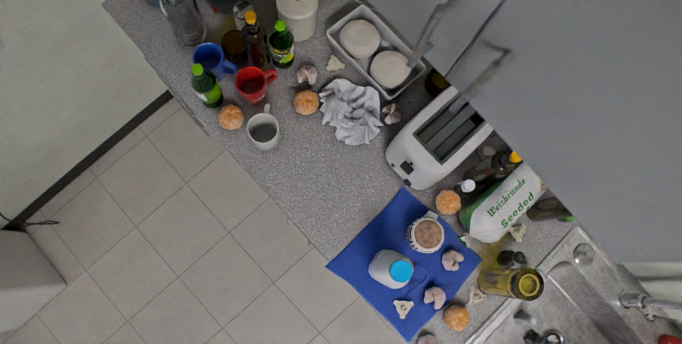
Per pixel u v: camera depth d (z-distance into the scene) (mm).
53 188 2019
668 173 480
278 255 2128
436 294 1213
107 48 1562
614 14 399
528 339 1386
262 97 1269
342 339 2082
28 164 1735
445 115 1222
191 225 2118
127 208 2106
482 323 1249
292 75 1333
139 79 1876
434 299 1206
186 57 1317
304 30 1294
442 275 1262
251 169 1274
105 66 1634
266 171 1276
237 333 2048
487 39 576
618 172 549
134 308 2028
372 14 1336
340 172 1293
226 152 2193
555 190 700
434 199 1301
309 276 2122
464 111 1152
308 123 1311
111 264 2053
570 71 497
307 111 1272
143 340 2005
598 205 633
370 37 1332
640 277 1290
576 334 1434
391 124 1330
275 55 1228
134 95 1945
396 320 1229
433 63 726
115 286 2037
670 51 378
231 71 1286
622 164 533
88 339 1983
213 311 2057
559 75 516
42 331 1970
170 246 2092
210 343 2030
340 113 1292
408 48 1324
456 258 1235
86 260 2046
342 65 1346
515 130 674
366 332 2097
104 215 2090
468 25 586
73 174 2062
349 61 1340
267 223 2150
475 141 1141
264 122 1275
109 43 1549
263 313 2074
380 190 1293
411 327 1229
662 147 462
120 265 2056
